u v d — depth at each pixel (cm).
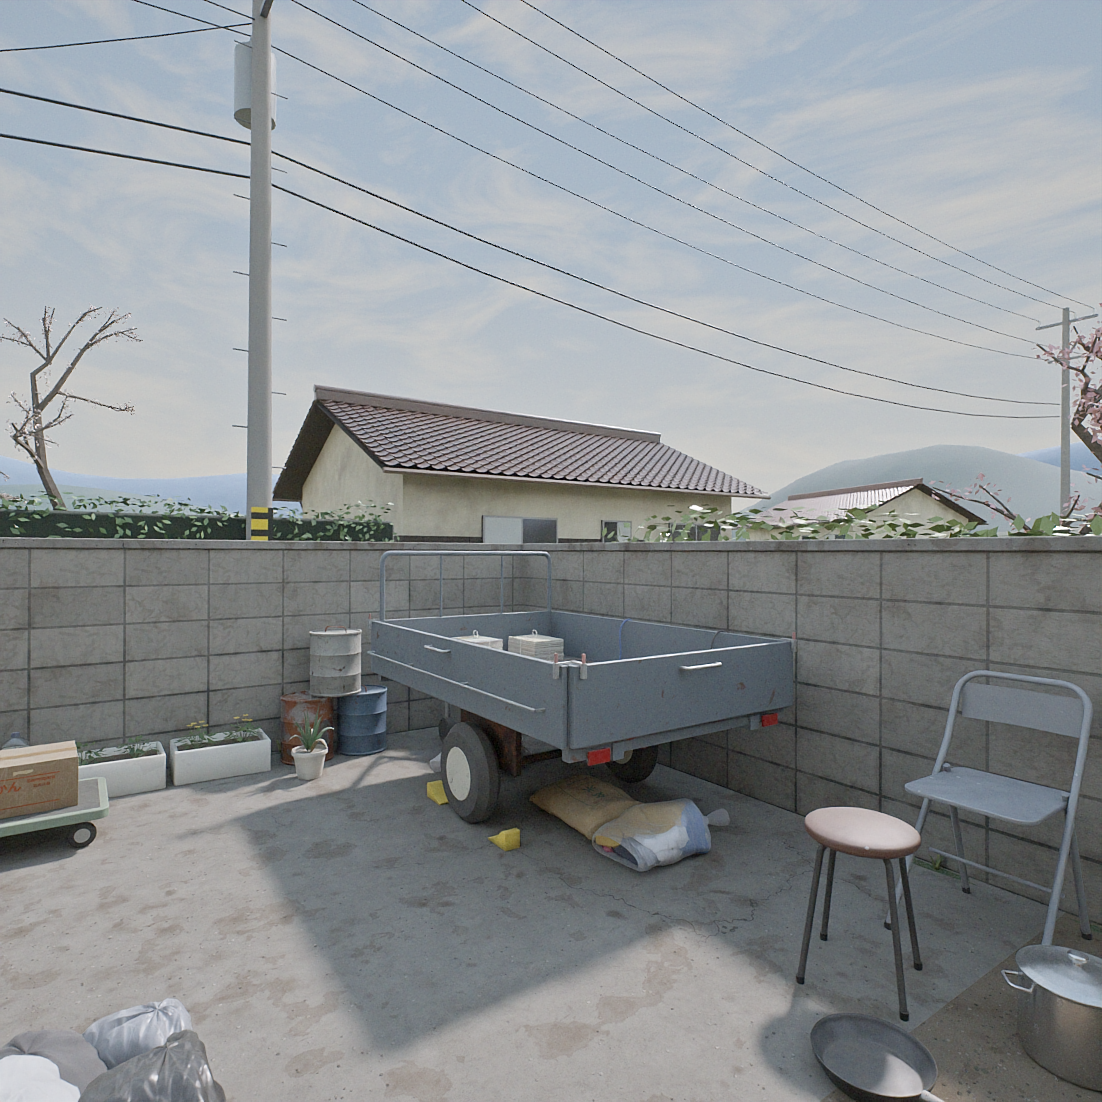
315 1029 170.2
